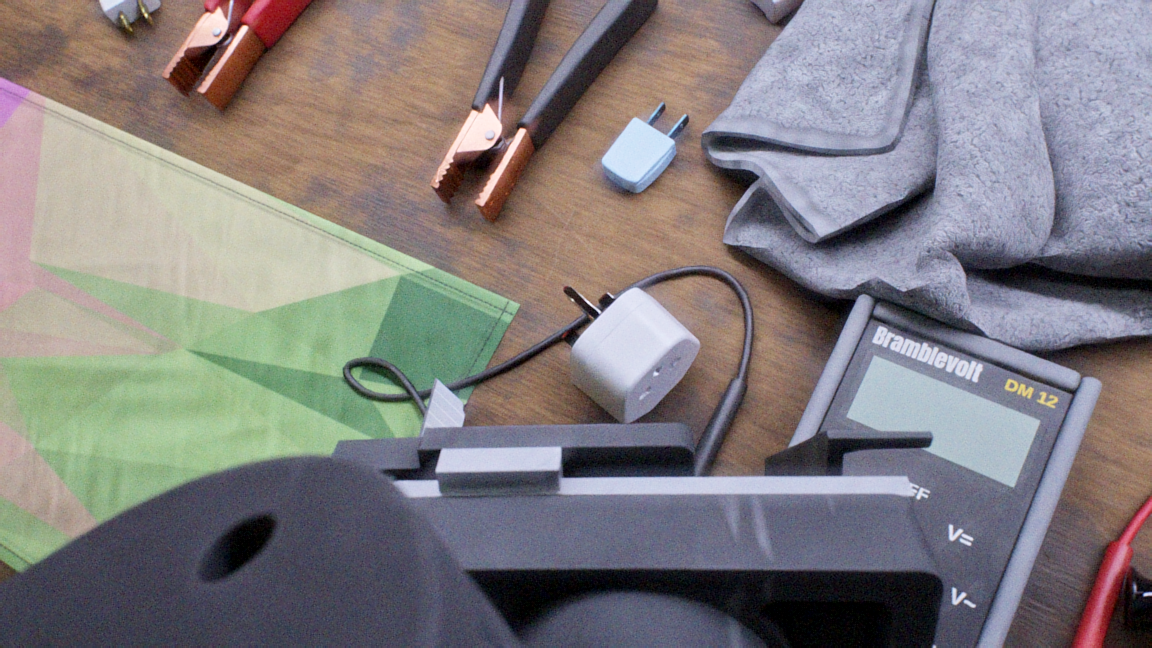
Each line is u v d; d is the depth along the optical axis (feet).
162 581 0.225
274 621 0.190
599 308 1.316
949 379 1.079
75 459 1.420
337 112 1.549
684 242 1.337
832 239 1.247
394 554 0.190
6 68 1.743
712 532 0.497
